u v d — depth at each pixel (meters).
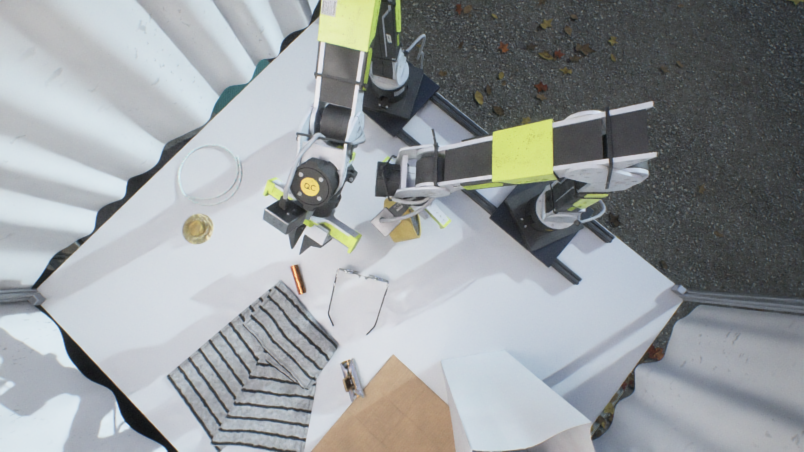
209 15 0.673
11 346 0.667
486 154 0.430
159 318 0.772
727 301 0.664
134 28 0.591
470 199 0.818
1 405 0.594
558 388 0.750
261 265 0.791
